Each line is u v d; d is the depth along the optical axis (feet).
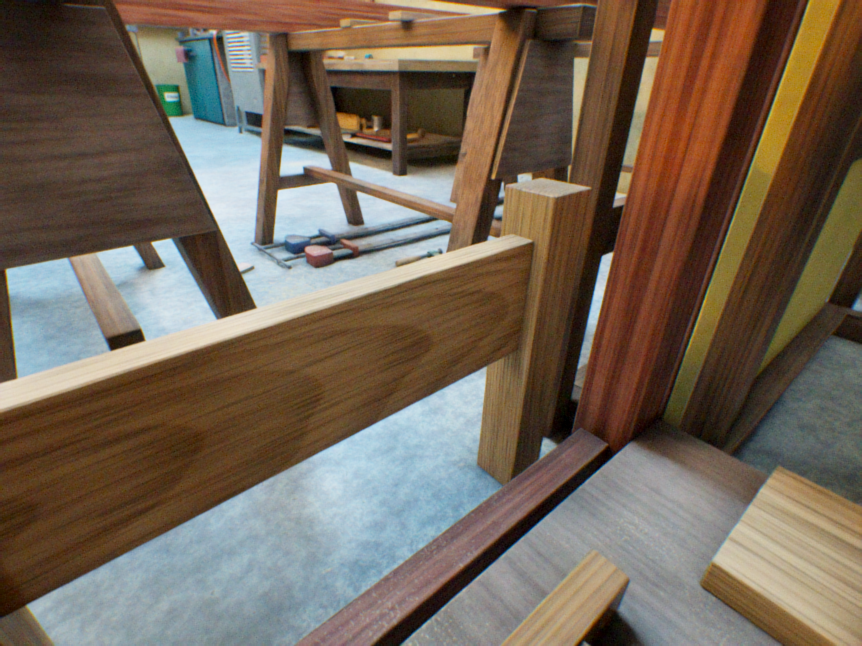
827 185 1.299
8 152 1.300
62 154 1.378
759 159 1.663
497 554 1.306
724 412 1.707
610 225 2.057
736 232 1.787
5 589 0.897
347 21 3.622
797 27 1.512
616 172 1.852
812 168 1.312
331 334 1.182
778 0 0.976
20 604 0.927
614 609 0.984
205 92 15.555
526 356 1.805
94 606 1.665
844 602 0.971
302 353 1.145
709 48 1.044
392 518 2.011
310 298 1.176
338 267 4.543
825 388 2.895
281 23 4.316
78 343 3.237
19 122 1.292
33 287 4.041
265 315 1.091
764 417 2.641
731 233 1.801
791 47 1.539
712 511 1.286
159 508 1.050
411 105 10.603
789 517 1.156
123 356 0.929
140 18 3.648
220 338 0.996
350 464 2.281
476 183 2.720
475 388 2.842
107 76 1.376
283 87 4.562
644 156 1.221
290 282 4.209
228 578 1.764
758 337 1.546
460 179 6.683
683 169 1.159
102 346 3.207
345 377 1.272
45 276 4.255
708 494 1.337
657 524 1.246
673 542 1.199
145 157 1.517
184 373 0.966
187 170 1.647
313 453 1.304
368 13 4.850
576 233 1.660
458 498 2.110
